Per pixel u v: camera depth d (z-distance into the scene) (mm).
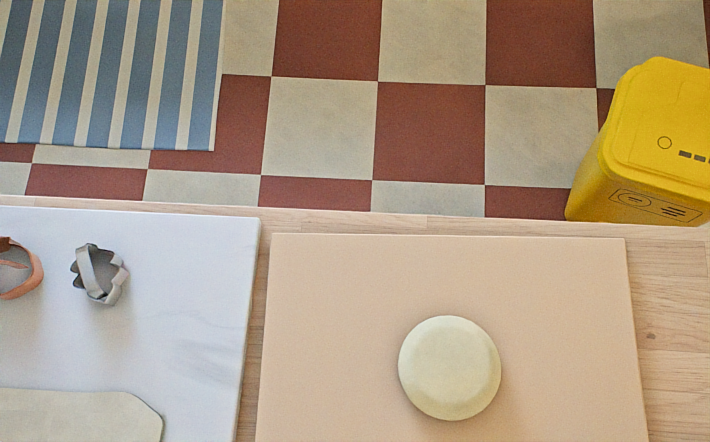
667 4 1921
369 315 717
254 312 738
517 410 684
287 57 1891
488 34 1903
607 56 1874
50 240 747
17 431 678
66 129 1822
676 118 1324
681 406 701
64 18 1931
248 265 734
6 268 738
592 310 715
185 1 1945
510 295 721
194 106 1840
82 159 1801
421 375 663
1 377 702
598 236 759
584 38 1893
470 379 661
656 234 759
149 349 708
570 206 1655
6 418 682
